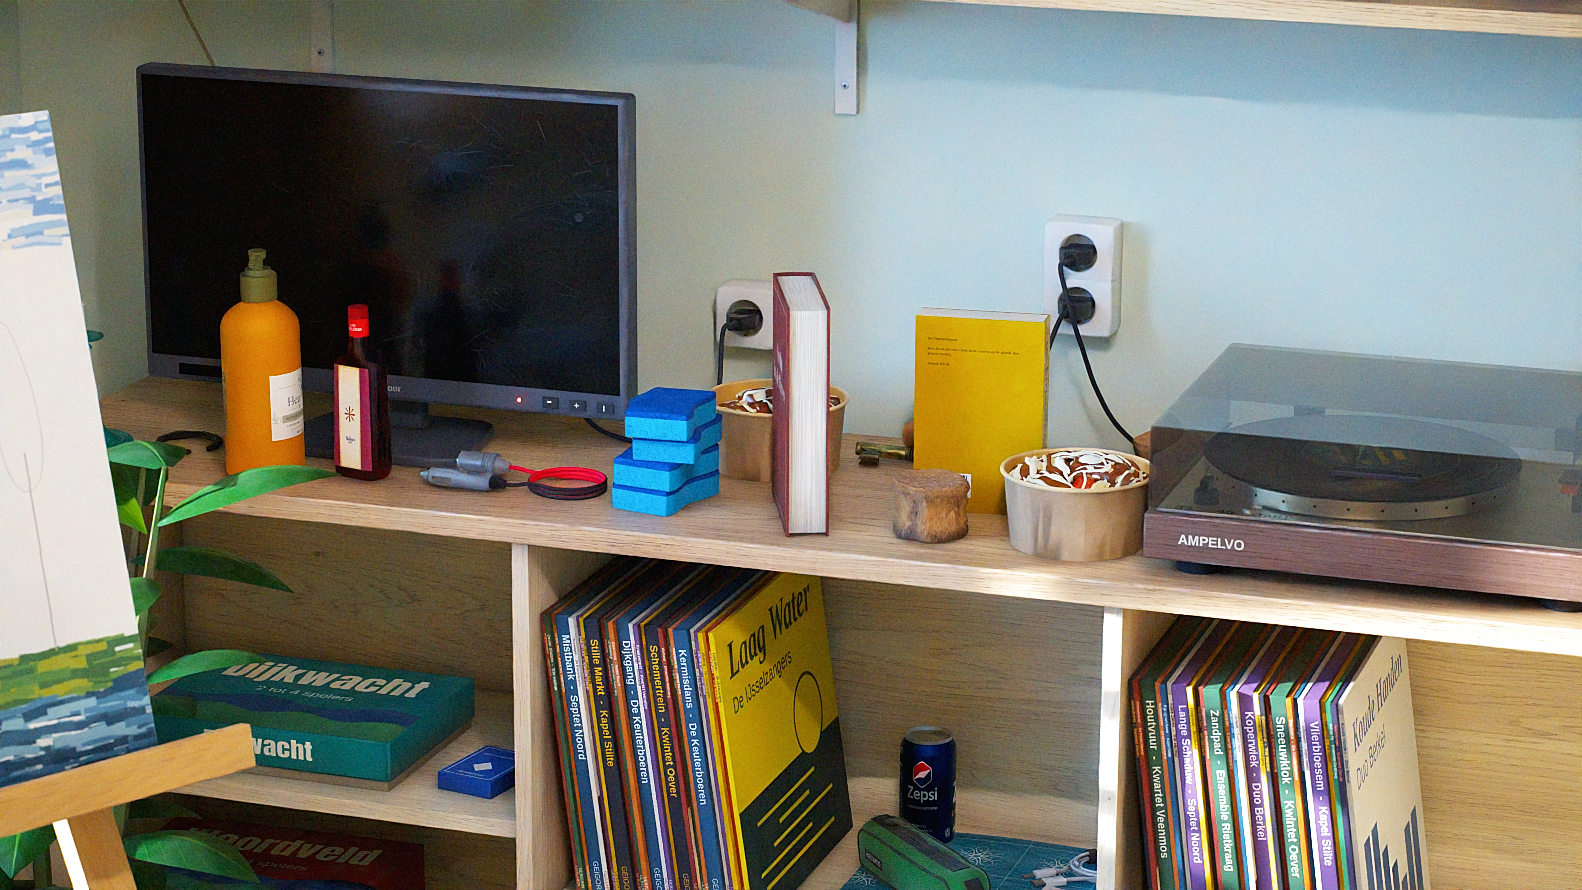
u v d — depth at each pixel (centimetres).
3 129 279.9
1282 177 377.3
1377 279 376.8
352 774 387.0
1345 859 351.5
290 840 415.6
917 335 365.1
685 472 368.4
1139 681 354.1
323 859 410.2
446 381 386.8
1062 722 396.6
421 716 392.7
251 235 389.9
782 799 382.7
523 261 380.5
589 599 376.7
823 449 358.4
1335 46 372.3
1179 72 378.1
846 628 402.1
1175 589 345.1
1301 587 345.5
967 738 400.7
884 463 385.8
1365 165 374.3
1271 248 379.5
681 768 371.6
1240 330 382.7
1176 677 354.8
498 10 400.6
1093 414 390.1
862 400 398.1
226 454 379.4
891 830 386.3
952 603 397.3
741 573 386.1
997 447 366.2
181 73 387.9
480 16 401.4
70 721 282.0
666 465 364.8
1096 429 390.4
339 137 383.8
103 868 290.4
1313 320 380.0
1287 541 343.0
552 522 364.5
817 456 358.6
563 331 381.0
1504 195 370.5
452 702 399.5
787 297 360.1
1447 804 385.0
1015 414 364.9
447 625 417.8
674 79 396.0
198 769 284.8
